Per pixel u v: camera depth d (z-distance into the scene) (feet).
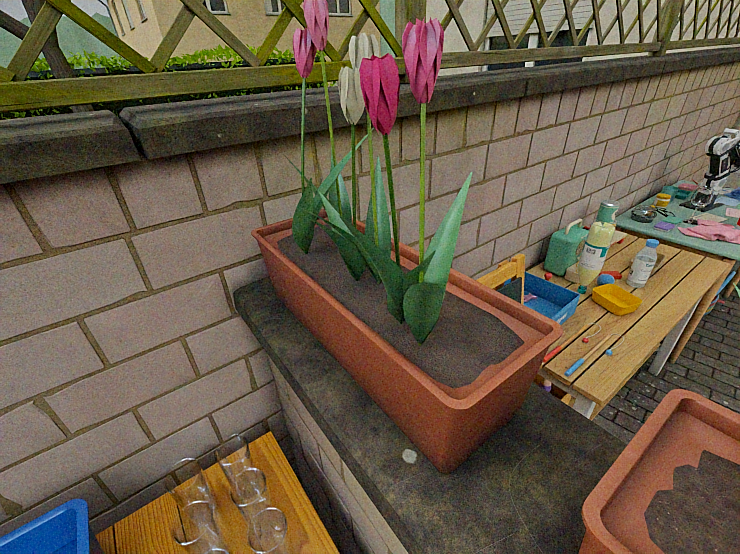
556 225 5.360
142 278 2.186
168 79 2.122
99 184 1.863
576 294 4.262
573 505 1.231
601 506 0.784
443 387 1.171
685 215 6.528
